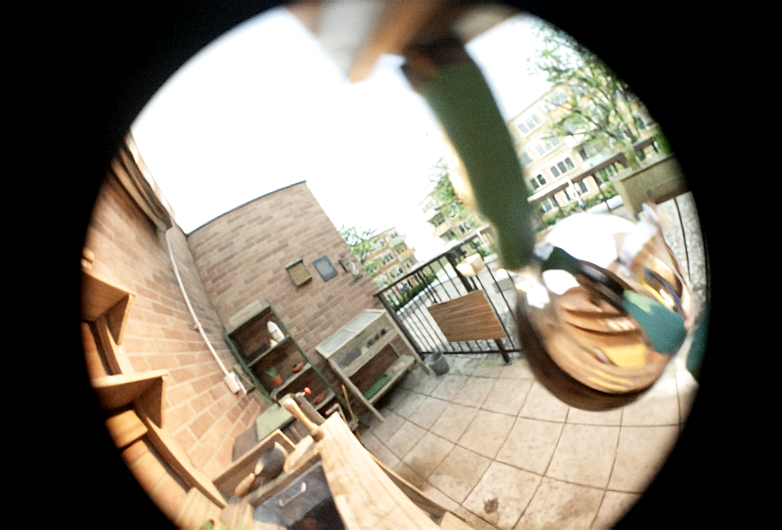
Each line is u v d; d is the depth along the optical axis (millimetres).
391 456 1232
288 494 274
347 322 2227
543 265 56
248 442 515
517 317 73
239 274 1734
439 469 917
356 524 148
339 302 2231
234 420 702
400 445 1304
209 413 546
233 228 1758
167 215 777
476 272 1092
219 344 1172
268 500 251
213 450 402
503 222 53
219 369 926
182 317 770
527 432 795
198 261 1498
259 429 557
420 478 918
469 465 836
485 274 4137
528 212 56
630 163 282
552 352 53
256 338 1707
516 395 1086
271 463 304
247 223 1854
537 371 60
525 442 749
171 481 153
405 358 2225
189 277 1159
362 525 144
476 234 1070
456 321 1498
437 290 5838
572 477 413
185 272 1104
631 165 281
